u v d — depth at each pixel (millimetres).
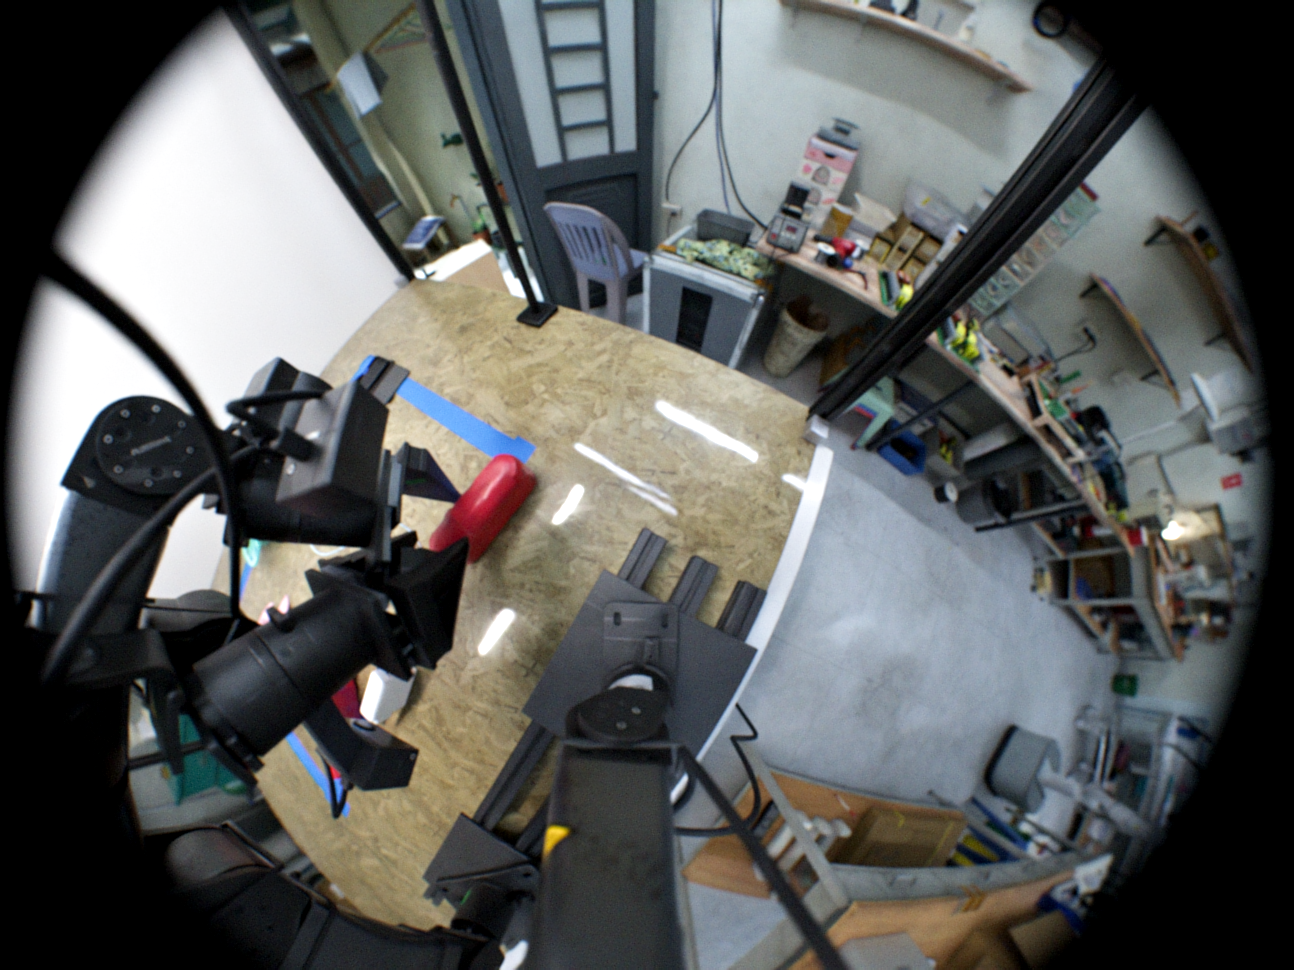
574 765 86
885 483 1210
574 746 102
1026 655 788
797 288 1259
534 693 226
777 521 315
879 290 653
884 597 1026
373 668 251
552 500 327
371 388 398
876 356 212
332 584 114
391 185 1340
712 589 292
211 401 215
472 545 271
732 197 990
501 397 377
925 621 966
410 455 200
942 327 590
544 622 282
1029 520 748
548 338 413
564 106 552
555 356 399
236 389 259
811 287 1204
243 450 69
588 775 82
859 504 1178
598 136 705
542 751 209
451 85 98
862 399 1008
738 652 238
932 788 633
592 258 980
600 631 247
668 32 375
